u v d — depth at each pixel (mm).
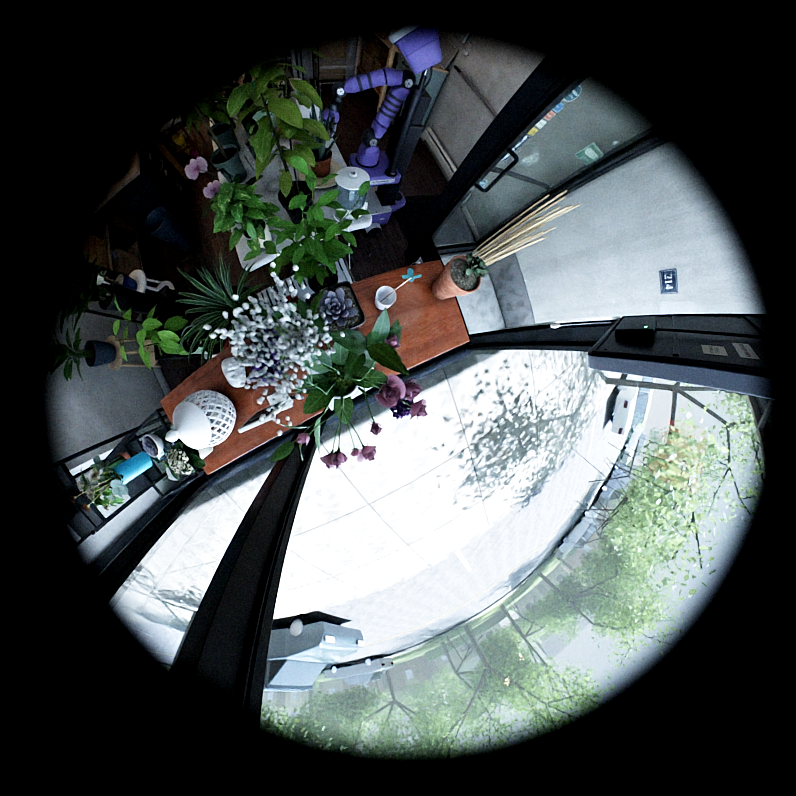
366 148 533
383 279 494
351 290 390
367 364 256
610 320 416
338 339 156
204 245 813
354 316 410
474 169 475
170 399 325
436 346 597
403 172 774
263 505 295
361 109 765
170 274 733
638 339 164
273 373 153
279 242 386
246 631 86
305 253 460
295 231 386
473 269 352
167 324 430
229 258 954
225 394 403
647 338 150
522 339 836
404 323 546
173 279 762
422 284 535
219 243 871
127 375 532
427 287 543
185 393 347
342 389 293
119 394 449
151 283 653
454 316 595
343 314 376
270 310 104
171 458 254
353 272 1378
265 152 193
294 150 247
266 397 453
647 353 130
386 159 671
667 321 150
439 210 815
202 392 303
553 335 655
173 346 443
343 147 936
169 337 422
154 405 753
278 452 219
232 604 102
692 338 88
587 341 515
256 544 216
